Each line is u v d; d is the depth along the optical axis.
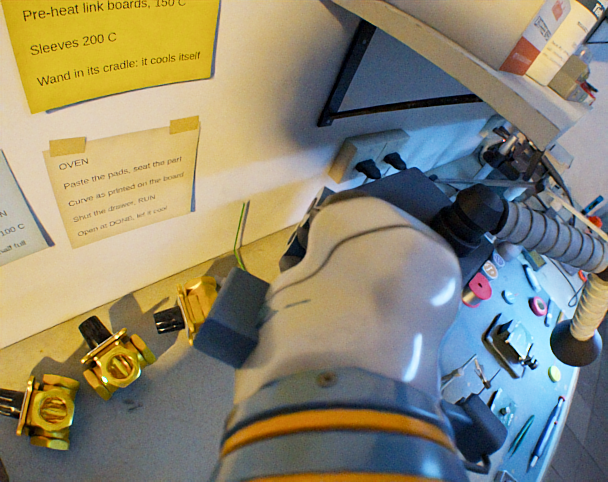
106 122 0.227
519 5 0.154
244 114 0.325
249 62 0.273
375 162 0.576
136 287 0.448
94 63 0.181
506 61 0.182
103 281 0.383
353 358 0.068
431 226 0.356
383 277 0.075
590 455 1.325
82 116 0.208
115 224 0.319
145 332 0.415
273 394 0.061
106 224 0.310
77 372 0.347
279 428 0.053
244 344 0.084
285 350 0.073
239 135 0.347
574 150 1.784
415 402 0.058
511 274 0.783
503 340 0.605
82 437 0.302
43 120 0.187
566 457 1.281
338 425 0.051
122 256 0.373
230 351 0.086
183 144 0.303
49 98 0.175
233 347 0.085
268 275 0.544
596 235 1.274
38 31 0.139
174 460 0.327
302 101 0.366
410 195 0.387
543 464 0.457
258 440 0.054
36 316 0.334
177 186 0.342
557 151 1.243
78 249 0.310
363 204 0.097
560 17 0.189
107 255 0.352
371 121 0.506
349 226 0.090
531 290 0.773
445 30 0.197
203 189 0.381
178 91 0.251
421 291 0.074
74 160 0.231
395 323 0.072
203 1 0.197
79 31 0.158
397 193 0.380
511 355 0.588
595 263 0.307
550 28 0.193
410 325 0.072
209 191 0.392
